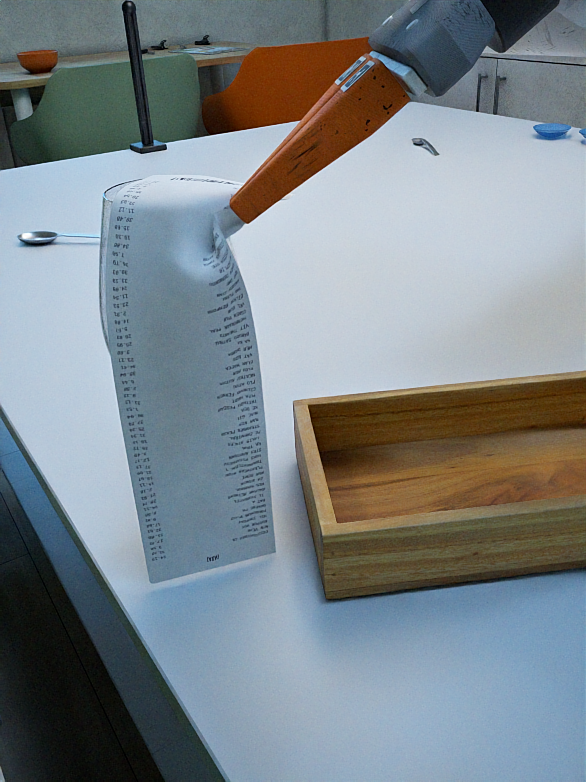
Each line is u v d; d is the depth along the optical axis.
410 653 0.404
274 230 1.065
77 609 1.093
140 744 1.158
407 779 0.342
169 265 0.367
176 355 0.389
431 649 0.405
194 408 0.409
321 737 0.362
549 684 0.382
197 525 0.447
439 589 0.444
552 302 0.799
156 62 2.266
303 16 3.734
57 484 0.555
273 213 1.139
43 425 0.629
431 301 0.817
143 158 1.526
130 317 0.379
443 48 0.286
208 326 0.385
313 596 0.444
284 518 0.508
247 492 0.448
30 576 1.497
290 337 0.755
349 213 1.120
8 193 1.327
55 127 2.221
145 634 0.424
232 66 3.641
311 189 1.251
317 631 0.420
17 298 0.885
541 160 1.349
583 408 0.564
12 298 0.885
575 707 0.370
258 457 0.439
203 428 0.417
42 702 1.235
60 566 1.175
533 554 0.438
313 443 0.491
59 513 0.548
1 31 3.064
